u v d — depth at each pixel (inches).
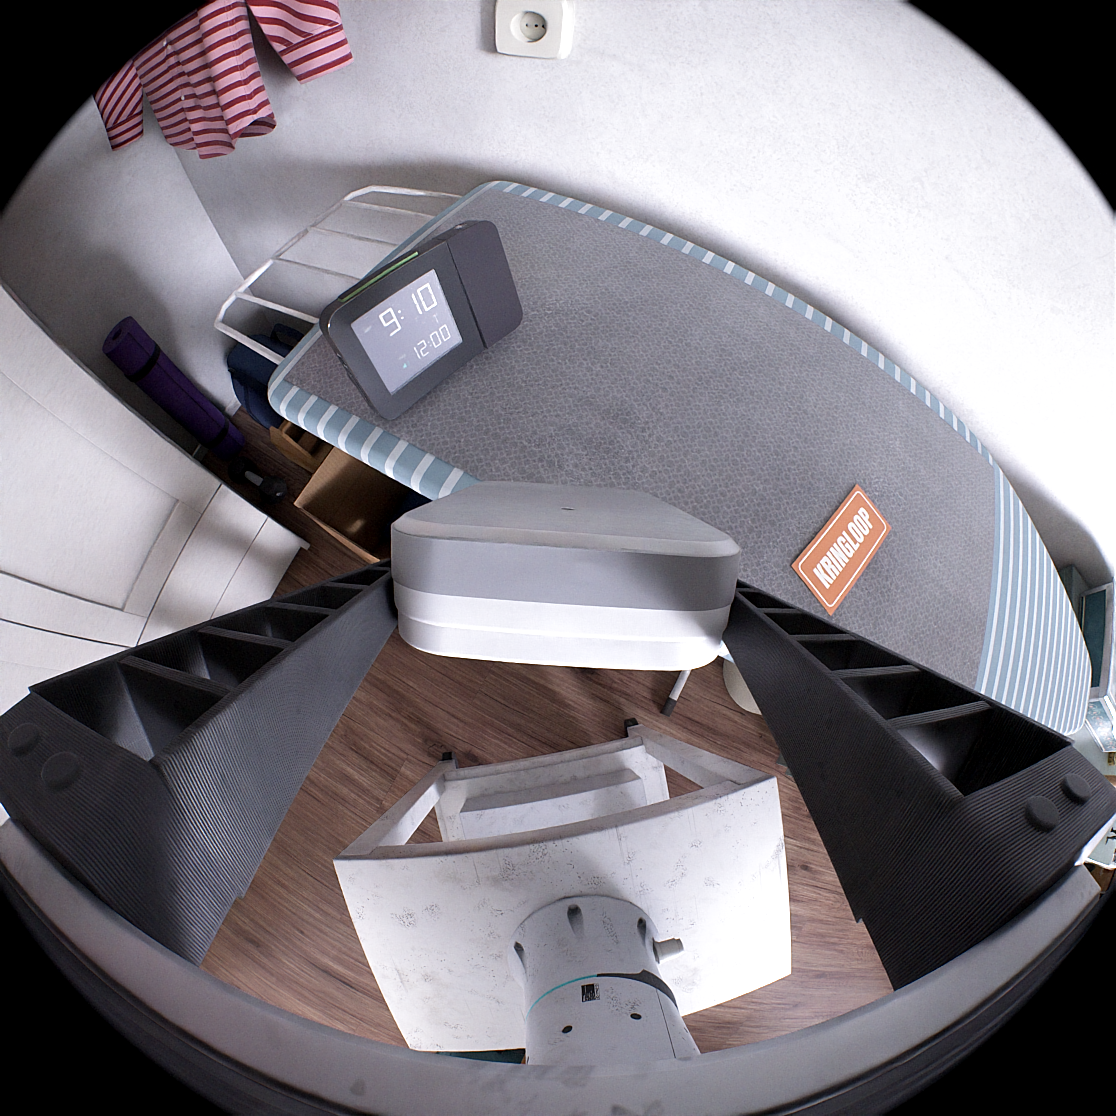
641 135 12.77
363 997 30.12
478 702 41.24
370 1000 30.09
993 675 10.28
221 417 41.47
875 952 33.09
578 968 10.01
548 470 10.98
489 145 15.76
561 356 11.97
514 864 14.49
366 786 38.07
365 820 37.05
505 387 11.57
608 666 2.79
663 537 2.72
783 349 12.78
